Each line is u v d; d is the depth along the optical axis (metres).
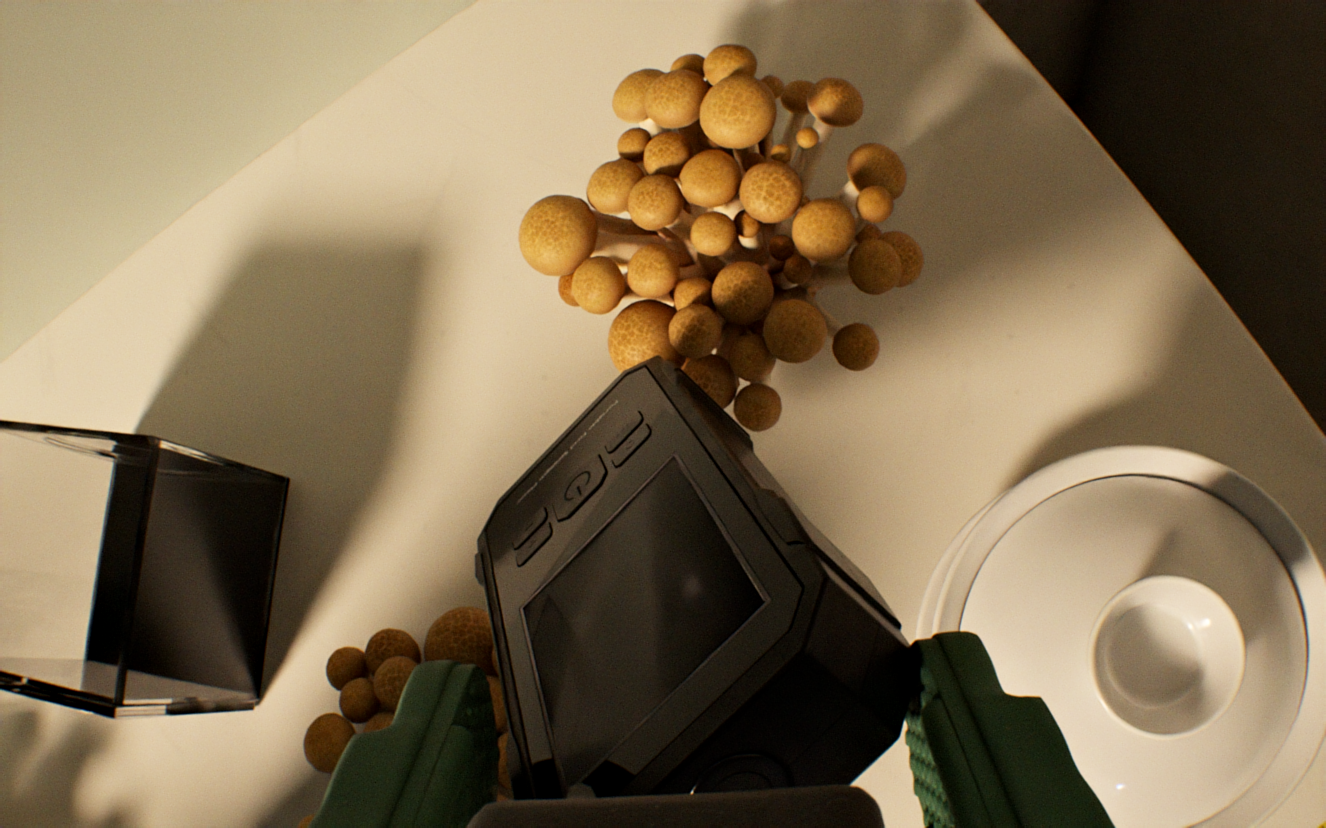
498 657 0.212
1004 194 0.339
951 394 0.329
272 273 0.383
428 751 0.145
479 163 0.376
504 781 0.269
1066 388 0.323
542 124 0.374
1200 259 0.875
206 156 0.377
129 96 0.330
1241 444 0.309
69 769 0.358
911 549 0.322
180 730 0.353
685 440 0.217
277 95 0.373
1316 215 0.672
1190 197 0.828
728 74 0.297
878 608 0.172
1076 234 0.332
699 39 0.370
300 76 0.371
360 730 0.341
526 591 0.223
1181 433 0.313
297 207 0.386
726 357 0.308
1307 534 0.300
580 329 0.356
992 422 0.325
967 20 0.354
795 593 0.158
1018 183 0.339
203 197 0.395
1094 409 0.320
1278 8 0.579
